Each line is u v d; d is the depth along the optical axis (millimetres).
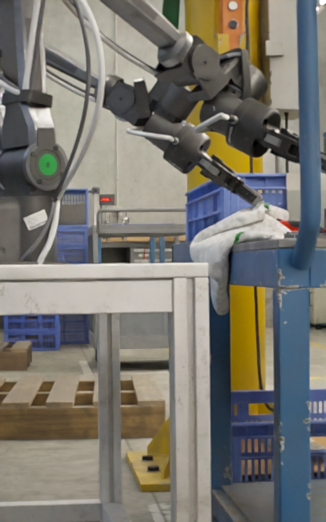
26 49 1420
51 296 1260
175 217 10967
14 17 1417
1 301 1252
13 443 3868
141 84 1917
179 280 1279
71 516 2185
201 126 1583
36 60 1405
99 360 2194
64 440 3934
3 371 6622
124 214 10915
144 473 3160
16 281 1280
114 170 10907
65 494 2979
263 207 1893
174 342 1279
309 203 1373
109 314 2204
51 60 1978
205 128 1653
